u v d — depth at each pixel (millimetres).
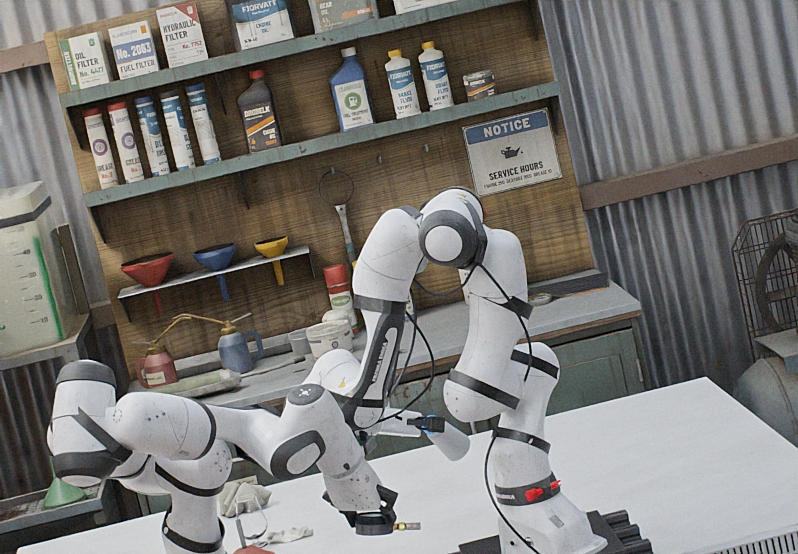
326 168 5700
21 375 5837
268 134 5539
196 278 5542
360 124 5578
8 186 5754
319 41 5465
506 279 3620
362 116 5576
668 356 5993
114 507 5236
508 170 5741
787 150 5829
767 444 4263
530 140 5734
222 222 5696
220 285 5628
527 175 5748
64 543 4832
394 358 3702
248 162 5465
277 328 5752
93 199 5443
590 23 5833
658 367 6003
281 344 5581
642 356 5202
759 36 5891
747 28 5871
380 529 3771
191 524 3675
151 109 5526
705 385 4905
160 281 5603
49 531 5001
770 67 5907
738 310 6002
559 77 5846
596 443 4600
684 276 5975
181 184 5458
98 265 5812
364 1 5493
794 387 5360
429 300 5779
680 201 5927
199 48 5480
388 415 3884
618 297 5269
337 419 3610
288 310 5748
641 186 5807
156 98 5631
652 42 5853
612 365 5174
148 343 5420
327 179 5704
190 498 3651
